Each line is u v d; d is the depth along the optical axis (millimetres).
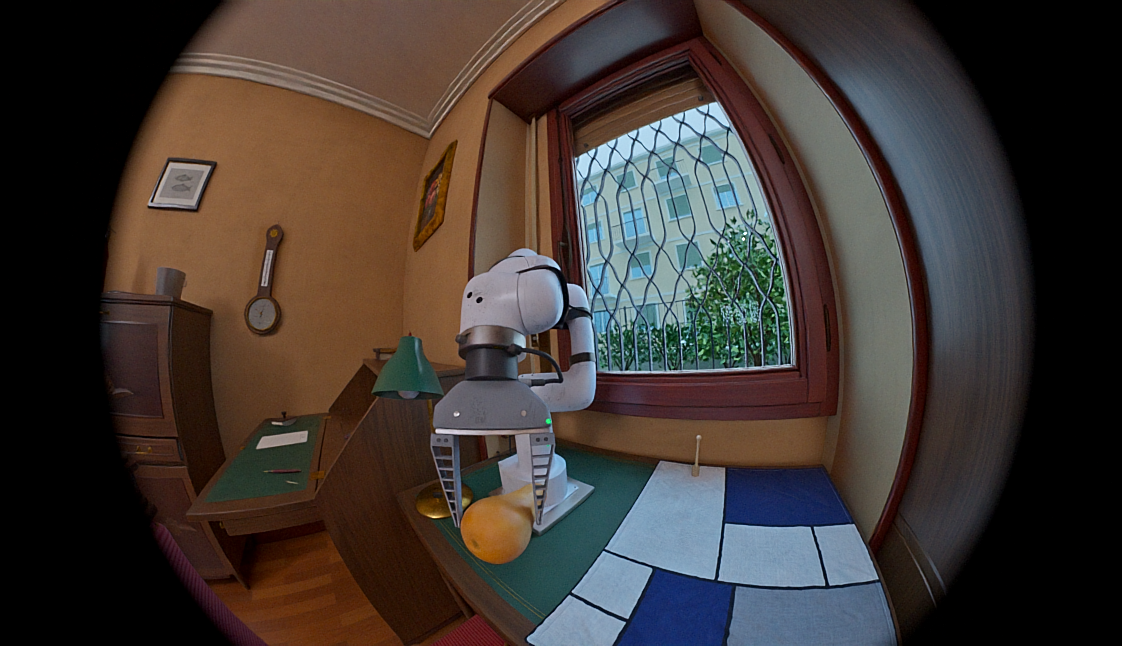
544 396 400
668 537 259
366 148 978
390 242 1196
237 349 417
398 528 361
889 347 144
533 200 841
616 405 641
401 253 1262
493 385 215
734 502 293
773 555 149
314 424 597
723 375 481
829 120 156
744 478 351
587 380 410
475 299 234
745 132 403
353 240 991
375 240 1111
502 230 777
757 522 224
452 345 755
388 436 422
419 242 1038
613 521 325
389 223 1184
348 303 970
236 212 369
